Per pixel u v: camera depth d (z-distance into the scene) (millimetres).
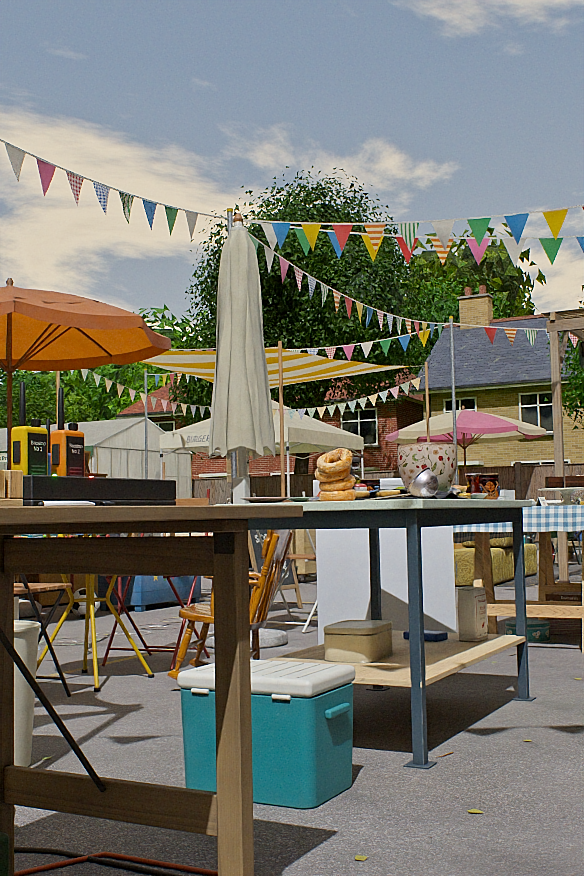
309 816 2421
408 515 2931
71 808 1897
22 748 2923
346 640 3286
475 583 5392
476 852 2141
